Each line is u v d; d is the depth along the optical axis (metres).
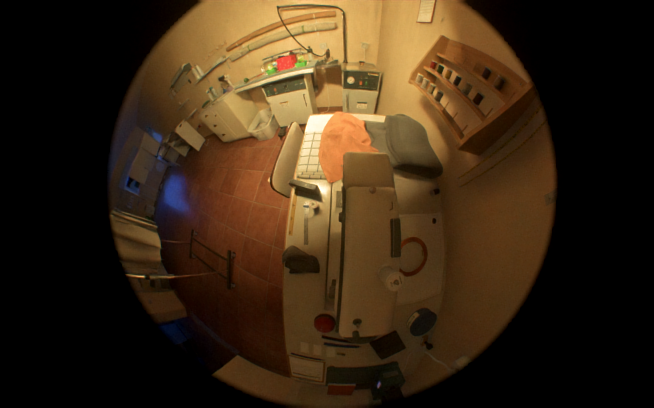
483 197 0.180
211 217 1.191
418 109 0.503
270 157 1.481
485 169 0.172
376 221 0.180
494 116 0.076
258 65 0.942
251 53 0.747
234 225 1.133
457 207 0.294
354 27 0.576
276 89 1.021
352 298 0.132
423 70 0.278
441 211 0.352
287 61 0.727
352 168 0.221
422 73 0.293
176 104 0.825
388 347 0.143
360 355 0.146
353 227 0.179
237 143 1.726
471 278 0.142
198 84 0.790
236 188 1.340
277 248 1.023
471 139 0.156
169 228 1.110
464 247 0.222
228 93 0.991
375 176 0.211
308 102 1.208
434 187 0.394
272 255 0.992
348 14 0.428
